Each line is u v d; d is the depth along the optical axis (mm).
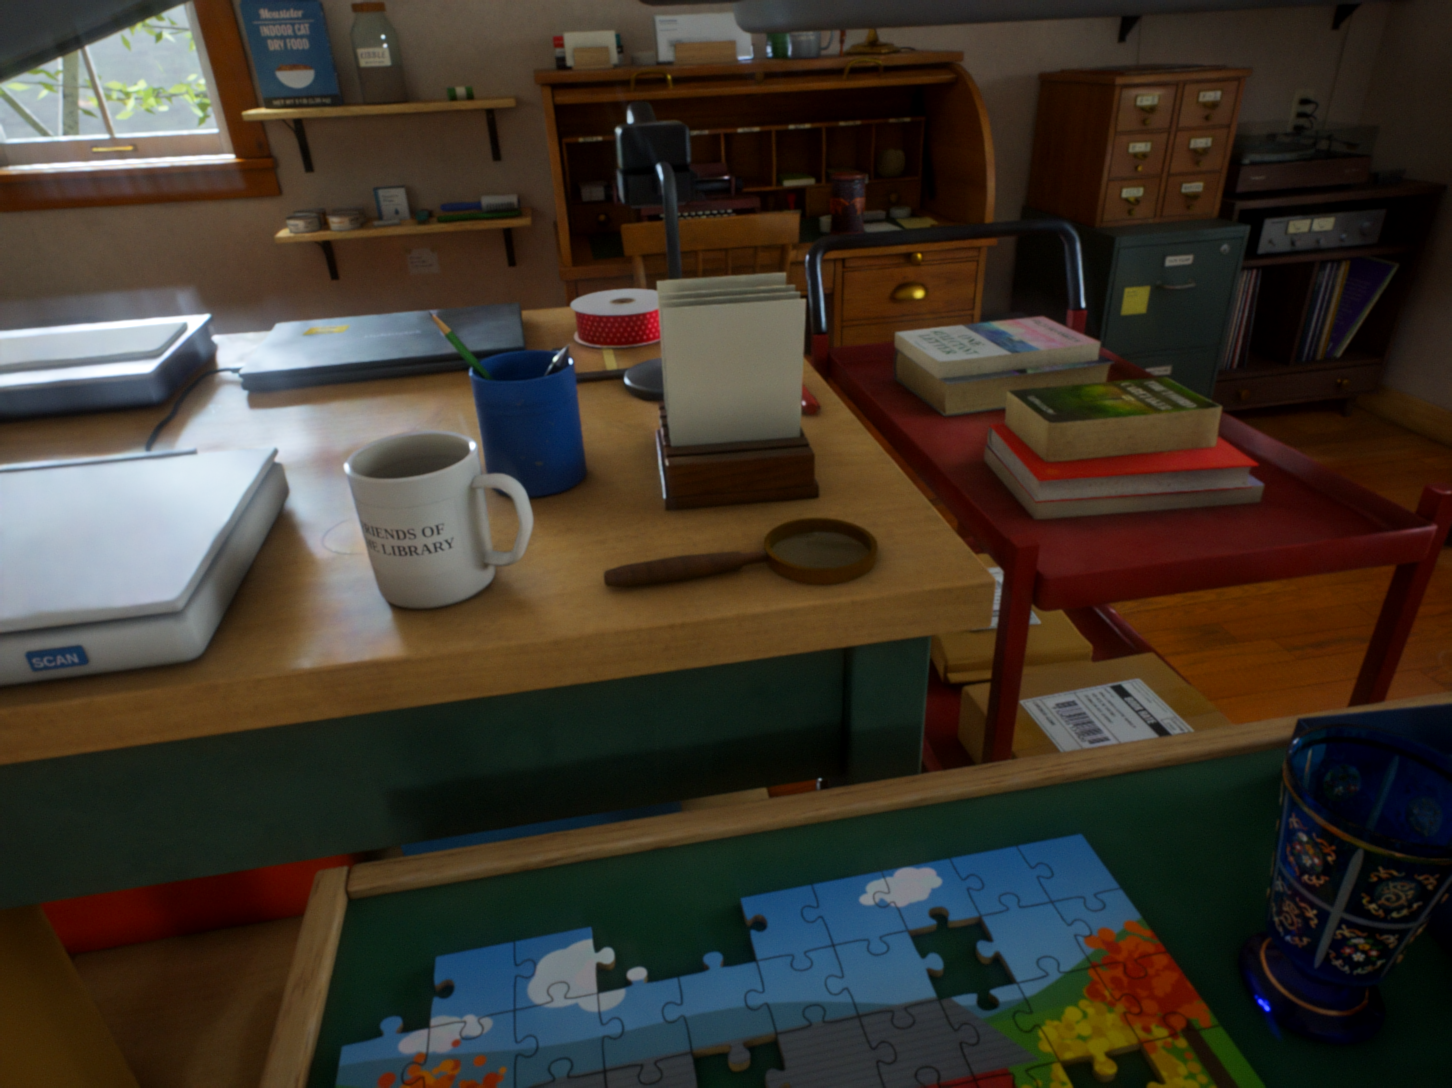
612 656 605
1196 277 2643
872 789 642
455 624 609
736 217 2127
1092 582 767
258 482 715
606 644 600
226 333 2821
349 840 698
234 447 900
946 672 1213
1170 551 832
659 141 986
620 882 592
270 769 657
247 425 952
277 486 757
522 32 2594
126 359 1025
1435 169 2884
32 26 168
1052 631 1250
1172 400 932
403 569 607
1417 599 854
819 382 997
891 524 706
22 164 2600
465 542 615
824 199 2644
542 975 528
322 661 578
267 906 1253
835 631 627
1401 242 2924
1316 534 848
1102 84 2546
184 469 735
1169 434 910
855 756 723
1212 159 2627
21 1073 883
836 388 2192
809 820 628
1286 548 786
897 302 2419
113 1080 974
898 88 2618
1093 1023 490
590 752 699
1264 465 980
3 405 973
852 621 626
